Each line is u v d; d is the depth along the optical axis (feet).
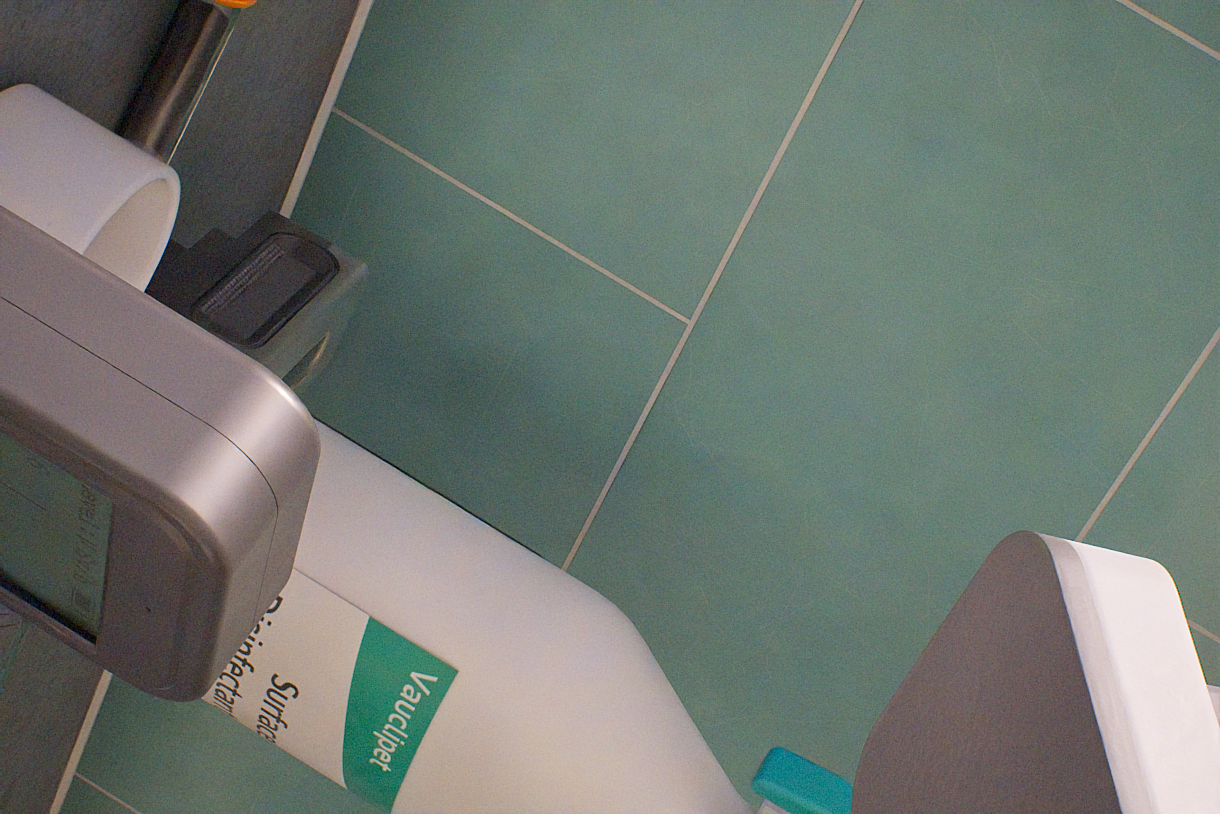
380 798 2.582
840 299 2.586
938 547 2.682
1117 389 2.521
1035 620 0.453
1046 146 2.429
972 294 2.530
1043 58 2.389
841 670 2.801
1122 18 2.344
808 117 2.504
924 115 2.459
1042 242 2.477
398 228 2.740
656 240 2.631
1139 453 2.545
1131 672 0.439
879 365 2.605
